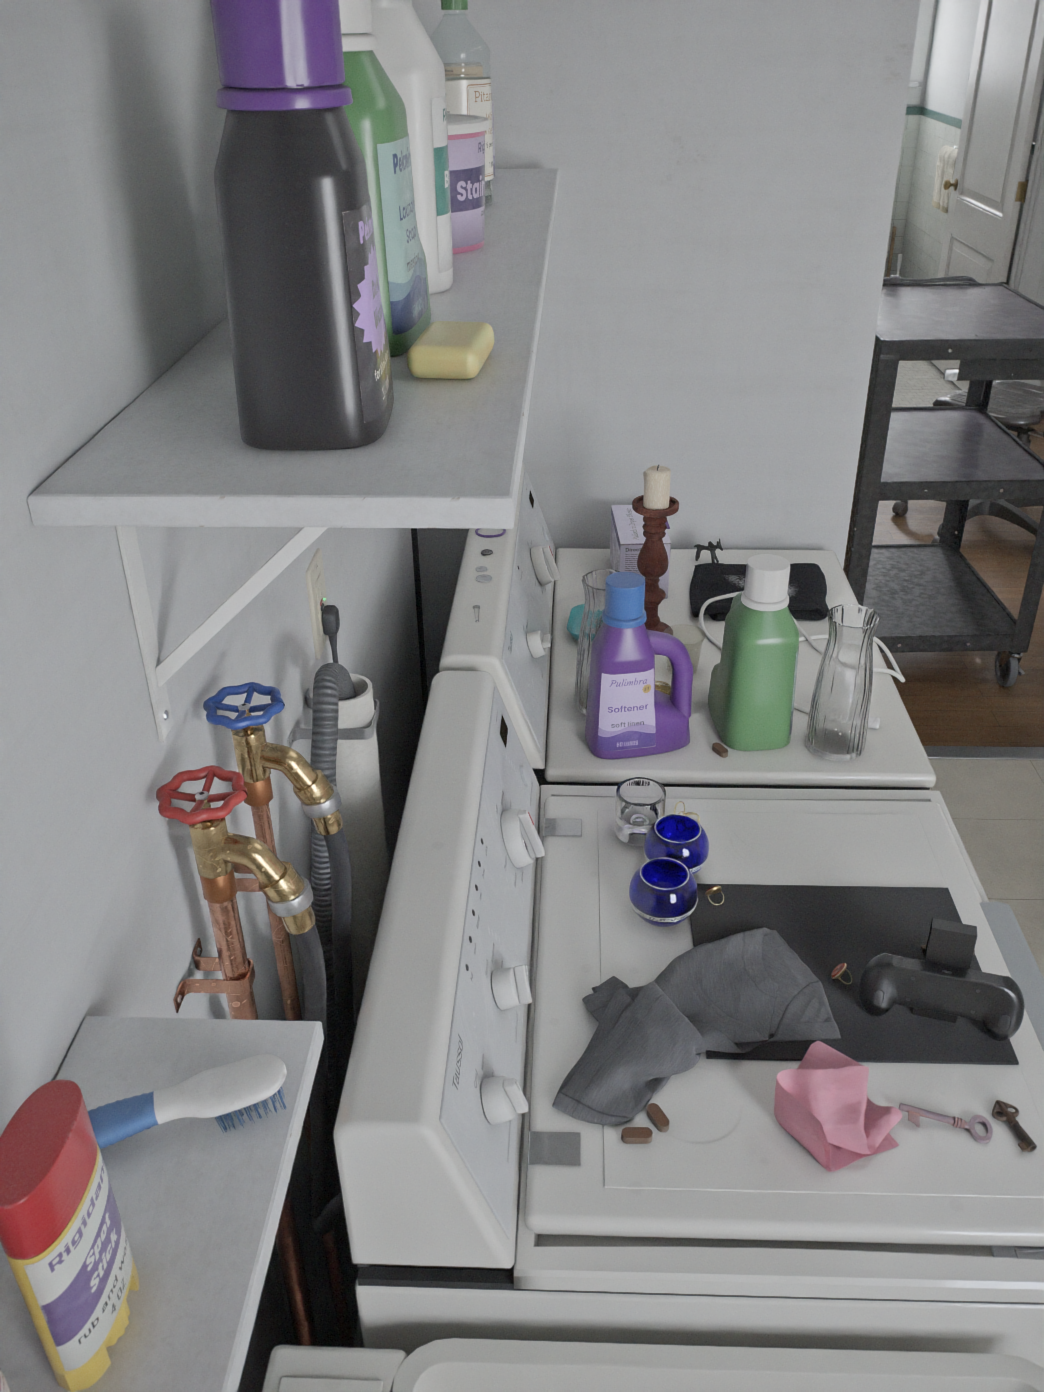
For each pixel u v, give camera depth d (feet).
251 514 2.096
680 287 6.515
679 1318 3.187
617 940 4.141
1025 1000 3.877
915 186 24.187
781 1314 3.161
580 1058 3.673
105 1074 2.236
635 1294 3.153
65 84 2.232
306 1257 4.418
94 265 2.382
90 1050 2.288
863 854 4.541
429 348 2.659
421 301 2.992
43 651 2.177
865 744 5.282
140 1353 1.771
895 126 6.056
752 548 7.306
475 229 4.040
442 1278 3.164
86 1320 1.677
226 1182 2.029
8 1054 2.055
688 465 7.045
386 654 6.155
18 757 2.083
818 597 6.384
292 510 2.089
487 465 2.204
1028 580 10.751
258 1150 2.086
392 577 6.326
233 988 2.970
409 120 3.220
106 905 2.486
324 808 3.150
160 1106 2.071
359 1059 3.021
